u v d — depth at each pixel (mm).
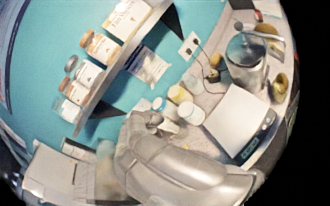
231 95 297
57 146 708
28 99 493
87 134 682
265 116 118
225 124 264
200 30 530
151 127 134
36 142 586
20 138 609
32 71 441
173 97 527
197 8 470
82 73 324
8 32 265
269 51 151
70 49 458
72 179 532
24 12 272
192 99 561
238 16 401
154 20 263
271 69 148
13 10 210
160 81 612
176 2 447
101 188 254
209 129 316
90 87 352
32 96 495
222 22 501
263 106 138
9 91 420
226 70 429
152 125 124
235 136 199
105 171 356
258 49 144
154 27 491
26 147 693
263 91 181
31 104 512
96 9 409
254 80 182
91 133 683
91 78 336
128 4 341
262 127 113
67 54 463
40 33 379
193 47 552
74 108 404
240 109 233
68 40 438
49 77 483
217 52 538
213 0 449
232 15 464
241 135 179
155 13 256
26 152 711
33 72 445
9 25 246
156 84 614
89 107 331
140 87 604
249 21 298
